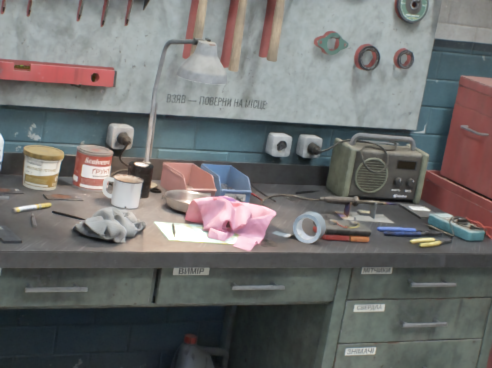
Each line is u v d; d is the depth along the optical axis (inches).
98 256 131.03
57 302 132.62
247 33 161.69
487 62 182.37
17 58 148.67
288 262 142.22
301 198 159.93
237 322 170.80
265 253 140.46
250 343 167.59
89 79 152.03
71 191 150.91
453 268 156.30
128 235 136.44
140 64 156.12
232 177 163.65
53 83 151.63
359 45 169.97
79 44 151.71
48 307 133.29
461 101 176.55
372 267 150.42
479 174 172.95
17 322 160.17
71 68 150.70
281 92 166.52
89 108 154.70
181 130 162.90
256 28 162.07
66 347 164.34
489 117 171.47
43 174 148.40
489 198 172.26
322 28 166.56
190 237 140.54
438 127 181.73
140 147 161.02
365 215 162.67
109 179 148.71
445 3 176.08
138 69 156.19
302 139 170.29
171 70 158.29
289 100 167.43
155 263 134.38
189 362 161.71
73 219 140.10
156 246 135.69
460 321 159.38
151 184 158.80
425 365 158.82
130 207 147.69
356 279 149.86
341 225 149.14
